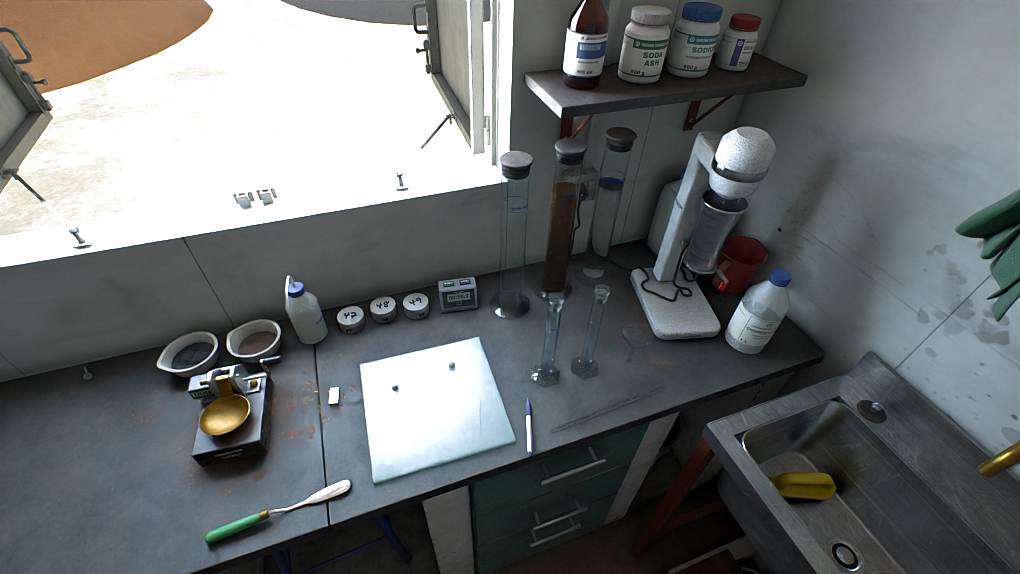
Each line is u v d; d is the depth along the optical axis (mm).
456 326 1226
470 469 945
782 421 1073
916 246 964
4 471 917
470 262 1336
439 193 1148
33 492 889
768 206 1290
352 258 1185
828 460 1165
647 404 1068
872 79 973
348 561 1506
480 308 1276
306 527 857
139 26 5252
